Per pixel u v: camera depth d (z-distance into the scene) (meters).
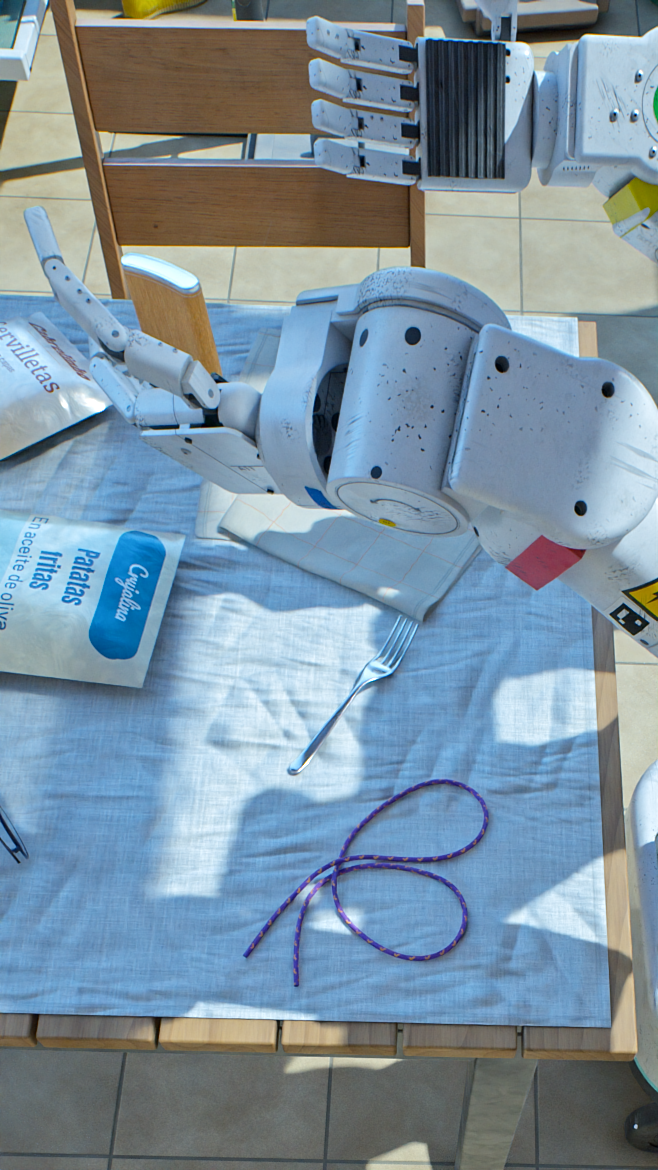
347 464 0.494
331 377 0.546
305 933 0.857
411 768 0.920
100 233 1.281
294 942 0.849
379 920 0.863
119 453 1.051
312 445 0.520
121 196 1.261
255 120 1.210
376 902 0.869
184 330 1.021
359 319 0.493
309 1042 0.823
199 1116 1.567
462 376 0.484
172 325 1.026
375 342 0.482
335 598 0.989
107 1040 0.820
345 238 1.303
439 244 2.332
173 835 0.888
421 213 1.278
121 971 0.840
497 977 0.847
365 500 0.522
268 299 2.249
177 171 1.244
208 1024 0.826
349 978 0.843
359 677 0.955
